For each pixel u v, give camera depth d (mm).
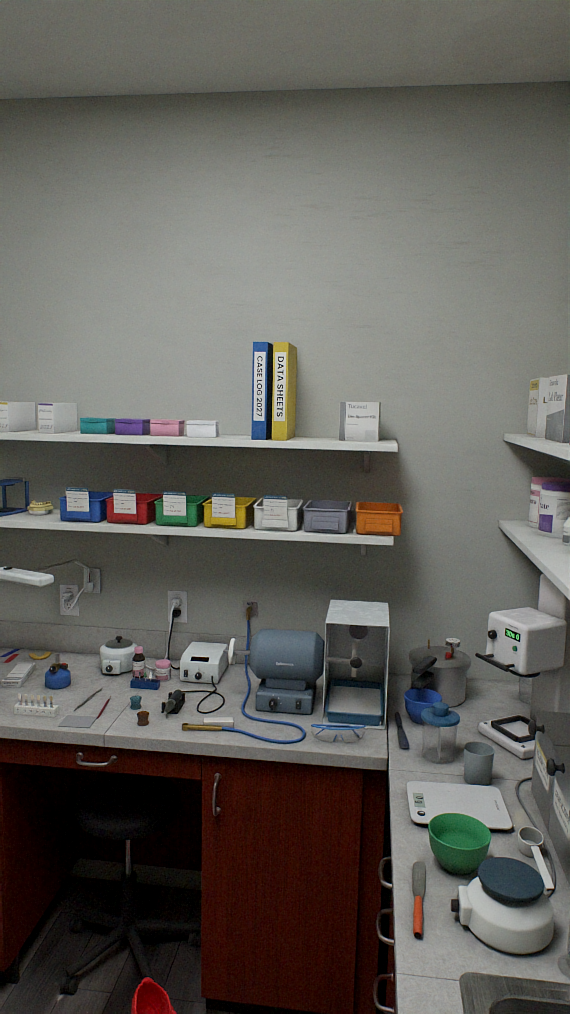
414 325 2289
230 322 2363
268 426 2194
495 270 2235
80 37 1937
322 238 2288
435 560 2388
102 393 2453
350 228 2272
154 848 2641
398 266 2270
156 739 1952
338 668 2313
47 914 2533
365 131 2226
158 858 2645
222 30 1883
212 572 2494
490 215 2214
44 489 2530
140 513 2256
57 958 2337
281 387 2125
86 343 2435
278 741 1938
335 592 2448
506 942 1207
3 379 2491
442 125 2195
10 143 2372
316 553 2437
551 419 1909
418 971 1174
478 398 2296
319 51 1985
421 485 2359
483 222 2219
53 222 2391
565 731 1596
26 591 2595
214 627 2522
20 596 2601
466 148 2195
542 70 2069
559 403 1827
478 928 1237
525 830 1507
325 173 2258
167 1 1750
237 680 2365
